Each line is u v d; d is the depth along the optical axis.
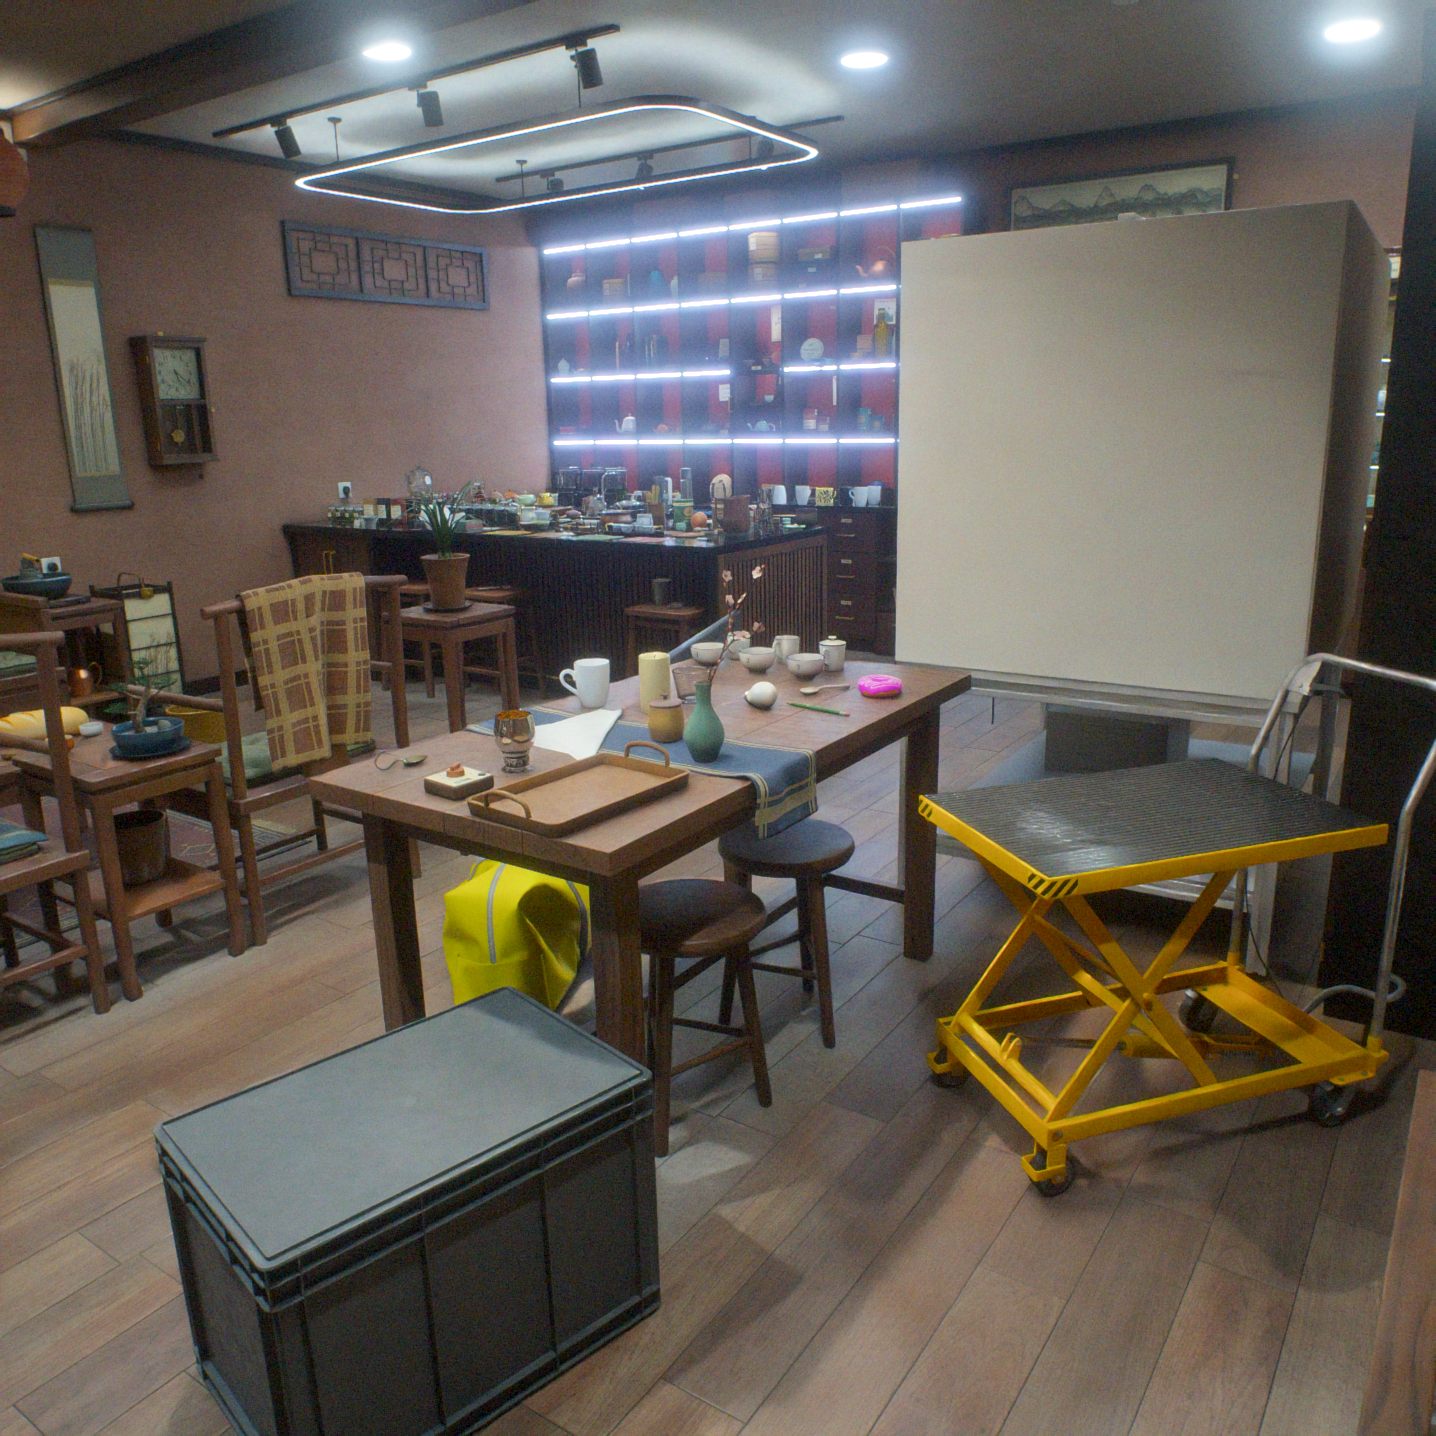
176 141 5.565
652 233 7.188
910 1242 1.959
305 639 3.080
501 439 7.656
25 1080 2.497
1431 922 2.479
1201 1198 2.047
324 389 6.480
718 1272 1.901
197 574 5.986
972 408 2.863
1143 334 2.611
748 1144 2.237
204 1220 1.507
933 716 2.811
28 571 5.088
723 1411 1.632
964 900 3.329
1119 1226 1.984
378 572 6.092
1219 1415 1.598
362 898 3.435
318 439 6.490
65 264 5.234
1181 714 2.770
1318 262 2.393
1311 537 2.518
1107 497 2.735
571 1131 1.630
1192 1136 2.224
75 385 5.342
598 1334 1.752
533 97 5.036
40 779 2.842
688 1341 1.758
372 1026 2.703
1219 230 2.480
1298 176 5.431
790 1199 2.076
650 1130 1.745
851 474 6.955
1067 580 2.831
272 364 6.190
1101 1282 1.856
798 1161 2.182
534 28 4.134
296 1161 1.530
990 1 3.951
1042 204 6.110
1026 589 2.892
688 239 7.166
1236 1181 2.090
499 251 7.430
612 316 7.789
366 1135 1.584
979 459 2.882
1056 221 6.089
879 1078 2.449
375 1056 1.783
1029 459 2.815
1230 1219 1.991
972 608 2.981
